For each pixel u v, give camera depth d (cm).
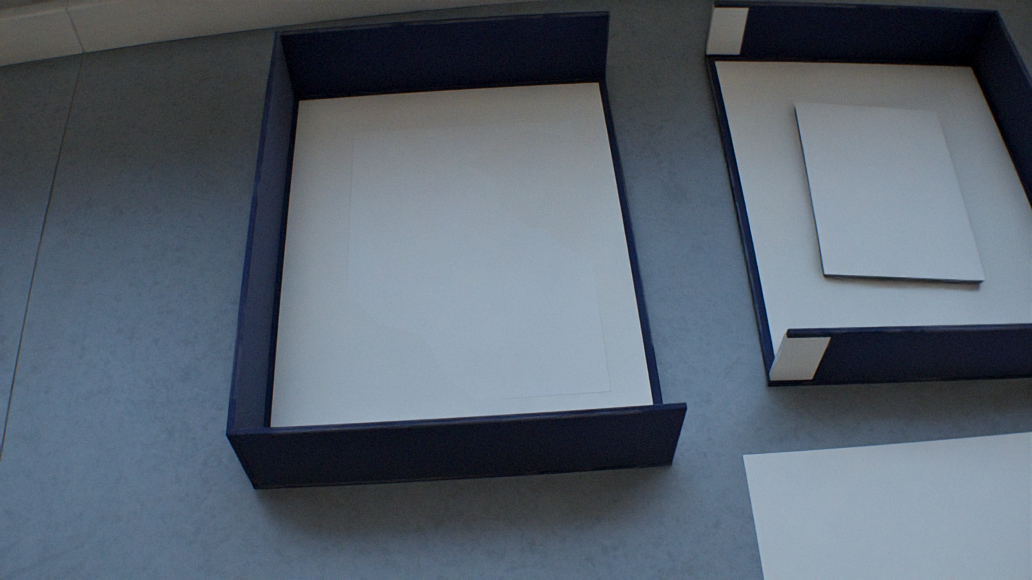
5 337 58.5
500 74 68.6
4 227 63.7
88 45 73.2
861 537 49.8
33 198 65.1
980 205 62.1
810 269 59.3
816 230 61.0
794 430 53.6
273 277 59.3
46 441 54.3
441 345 56.9
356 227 62.1
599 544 50.2
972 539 49.3
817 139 64.8
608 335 57.0
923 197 61.7
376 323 57.9
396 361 56.4
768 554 49.5
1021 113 63.2
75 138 68.4
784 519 50.6
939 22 67.1
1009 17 74.1
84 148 67.7
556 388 55.1
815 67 69.9
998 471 51.5
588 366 55.8
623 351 56.4
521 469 51.9
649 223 62.3
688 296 59.0
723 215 62.5
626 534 50.5
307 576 49.5
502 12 74.6
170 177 65.7
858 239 59.8
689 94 69.0
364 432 47.7
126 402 55.7
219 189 64.9
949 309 57.4
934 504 50.6
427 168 64.8
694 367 56.1
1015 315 57.0
